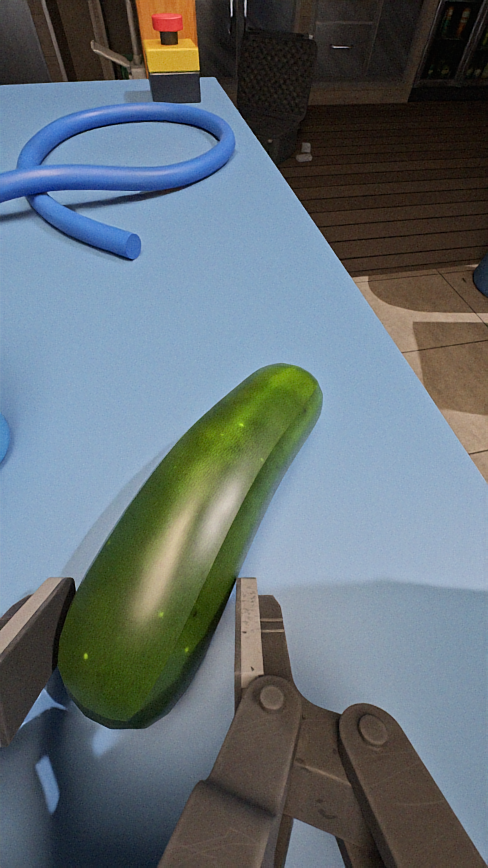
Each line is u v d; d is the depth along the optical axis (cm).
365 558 14.1
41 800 10.0
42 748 10.6
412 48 275.0
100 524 14.6
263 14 242.8
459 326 136.0
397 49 273.8
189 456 11.2
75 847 9.5
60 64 253.6
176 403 18.2
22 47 241.1
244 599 9.7
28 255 25.6
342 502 15.4
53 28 239.8
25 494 15.2
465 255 165.5
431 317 138.6
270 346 20.8
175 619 8.9
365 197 197.1
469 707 11.4
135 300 22.9
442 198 199.4
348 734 6.0
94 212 29.4
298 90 211.1
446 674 11.9
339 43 264.0
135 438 17.0
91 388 18.7
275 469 12.1
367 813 5.1
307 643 12.4
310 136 250.6
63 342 20.6
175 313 22.3
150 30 80.4
